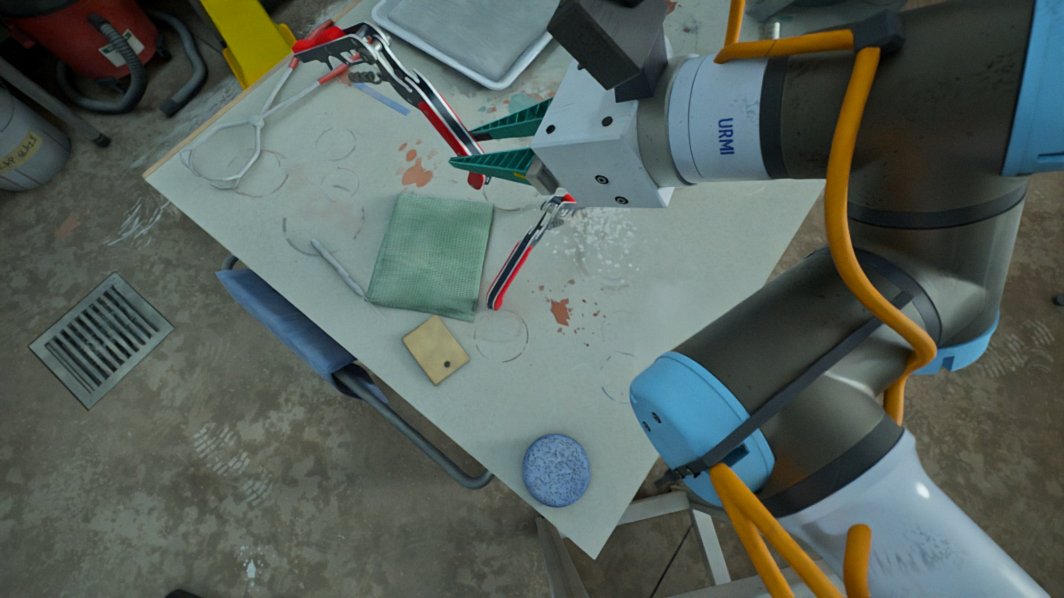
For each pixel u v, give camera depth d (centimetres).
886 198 18.1
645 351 54.1
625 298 56.4
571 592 57.8
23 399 128.2
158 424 125.8
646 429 21.1
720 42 70.8
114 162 155.3
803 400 16.7
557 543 82.5
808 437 16.3
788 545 14.1
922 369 21.8
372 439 124.3
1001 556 15.0
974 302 19.0
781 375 17.2
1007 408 126.8
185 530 116.8
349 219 60.3
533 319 55.5
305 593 112.0
